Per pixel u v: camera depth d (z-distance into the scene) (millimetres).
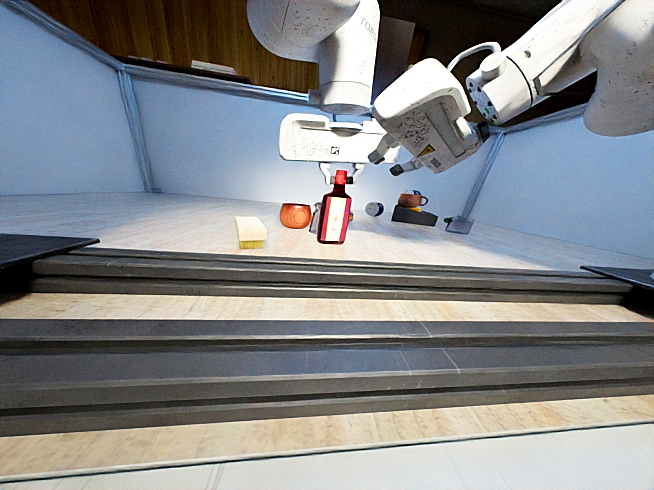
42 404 73
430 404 104
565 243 736
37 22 592
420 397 101
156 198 820
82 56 711
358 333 112
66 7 1143
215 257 197
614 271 277
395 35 993
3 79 541
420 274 208
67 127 690
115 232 344
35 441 80
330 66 258
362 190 1185
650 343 140
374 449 90
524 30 1379
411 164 330
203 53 1277
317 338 107
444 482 82
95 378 74
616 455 97
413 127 225
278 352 94
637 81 149
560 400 118
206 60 1292
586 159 769
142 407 84
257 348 102
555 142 874
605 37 153
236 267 180
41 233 304
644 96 157
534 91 197
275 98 950
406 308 202
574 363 106
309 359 92
